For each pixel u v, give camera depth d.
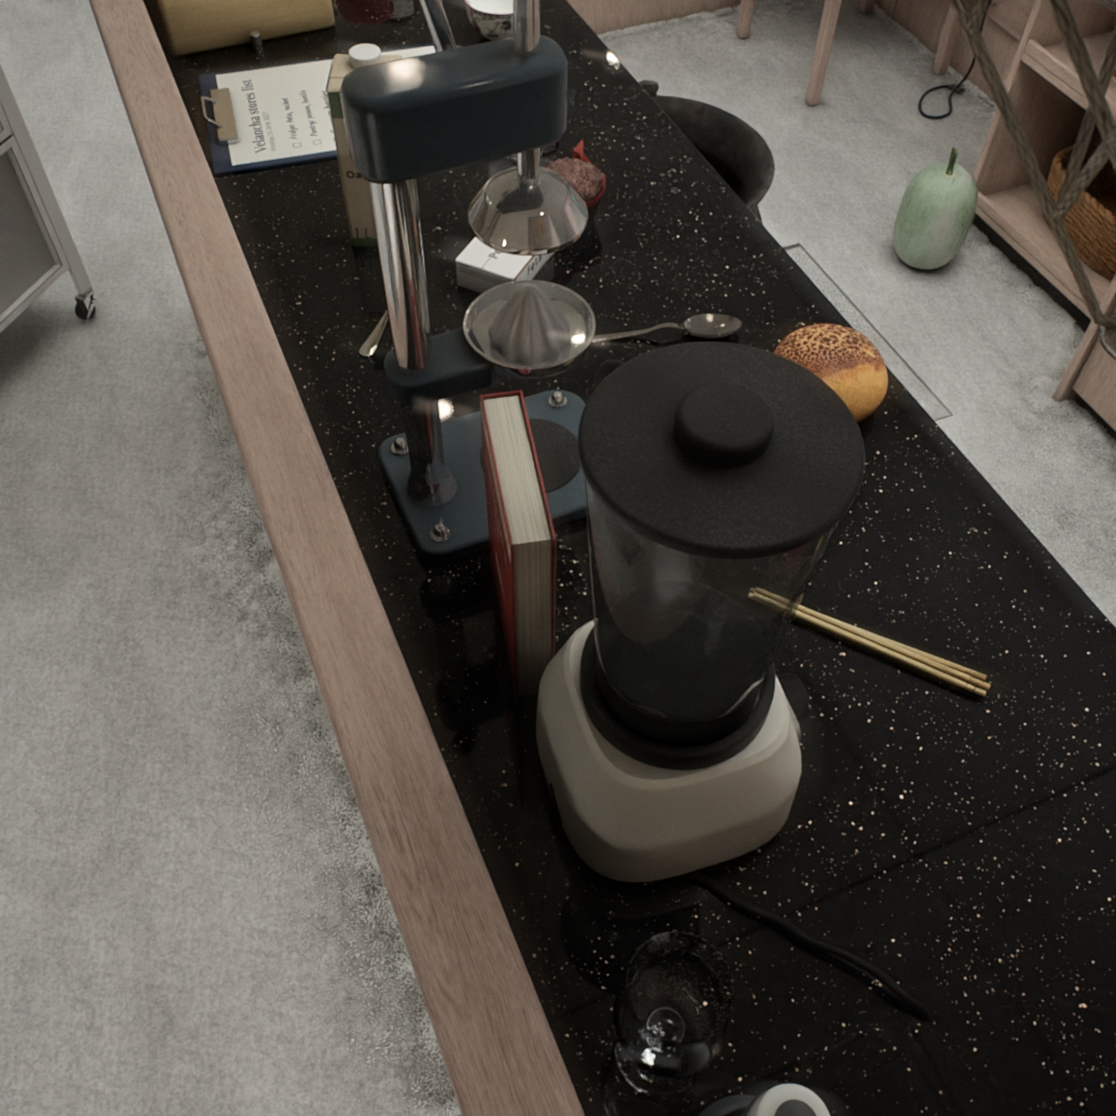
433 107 0.674
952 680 0.874
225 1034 1.553
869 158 2.906
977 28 0.191
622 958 0.746
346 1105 1.499
